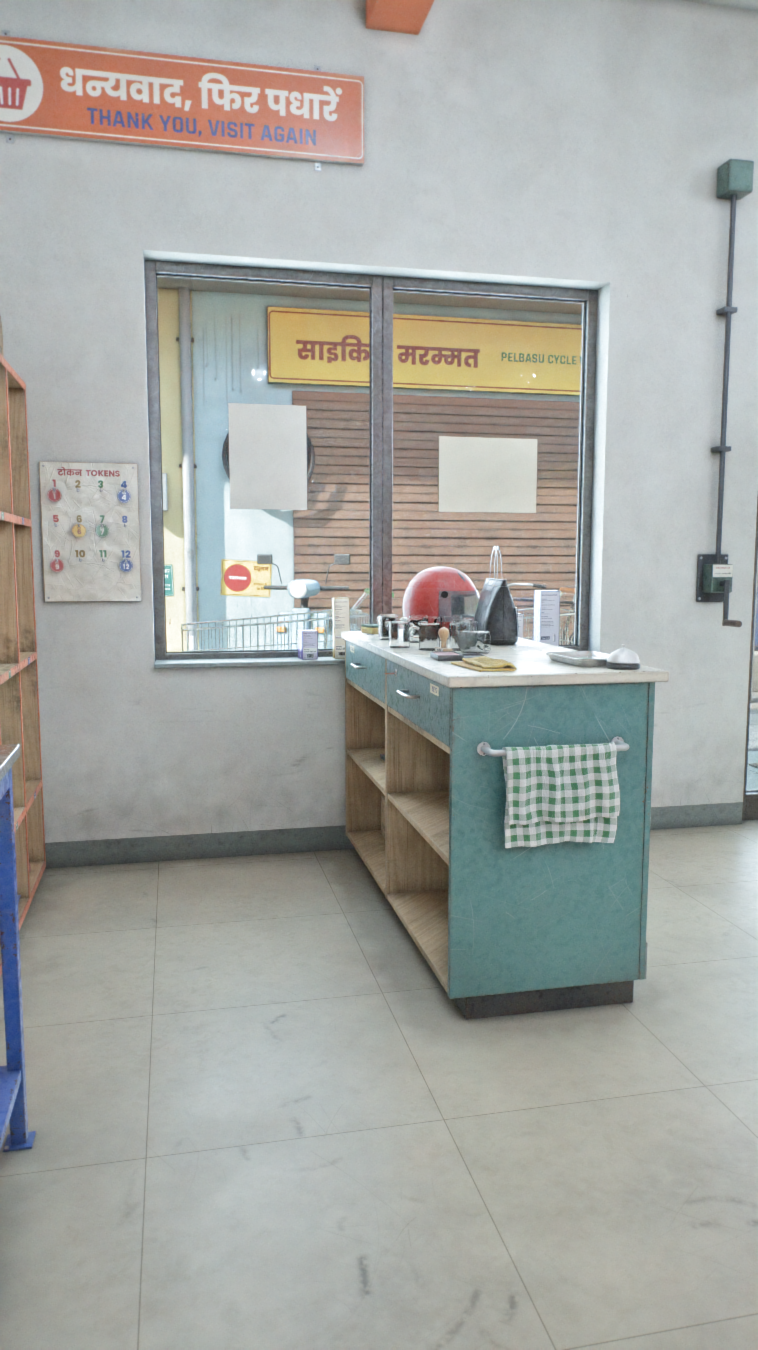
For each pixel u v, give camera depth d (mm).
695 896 3310
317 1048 2275
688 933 2981
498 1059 2226
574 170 3716
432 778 3064
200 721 3655
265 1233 1650
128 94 3324
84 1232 1651
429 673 2428
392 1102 2049
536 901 2397
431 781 3064
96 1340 1423
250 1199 1737
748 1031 2361
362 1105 2037
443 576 3451
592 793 2321
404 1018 2425
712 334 3920
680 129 3789
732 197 3815
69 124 3292
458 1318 1465
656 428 3916
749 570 4083
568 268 3757
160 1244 1623
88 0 3282
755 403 3998
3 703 2997
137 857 3664
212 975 2674
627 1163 1843
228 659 3726
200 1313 1474
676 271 3855
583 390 3967
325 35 3461
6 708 3001
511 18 3596
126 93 3322
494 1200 1736
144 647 3577
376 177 3558
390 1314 1473
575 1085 2117
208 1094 2078
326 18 3455
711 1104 2043
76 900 3260
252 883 3435
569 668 2434
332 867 3616
